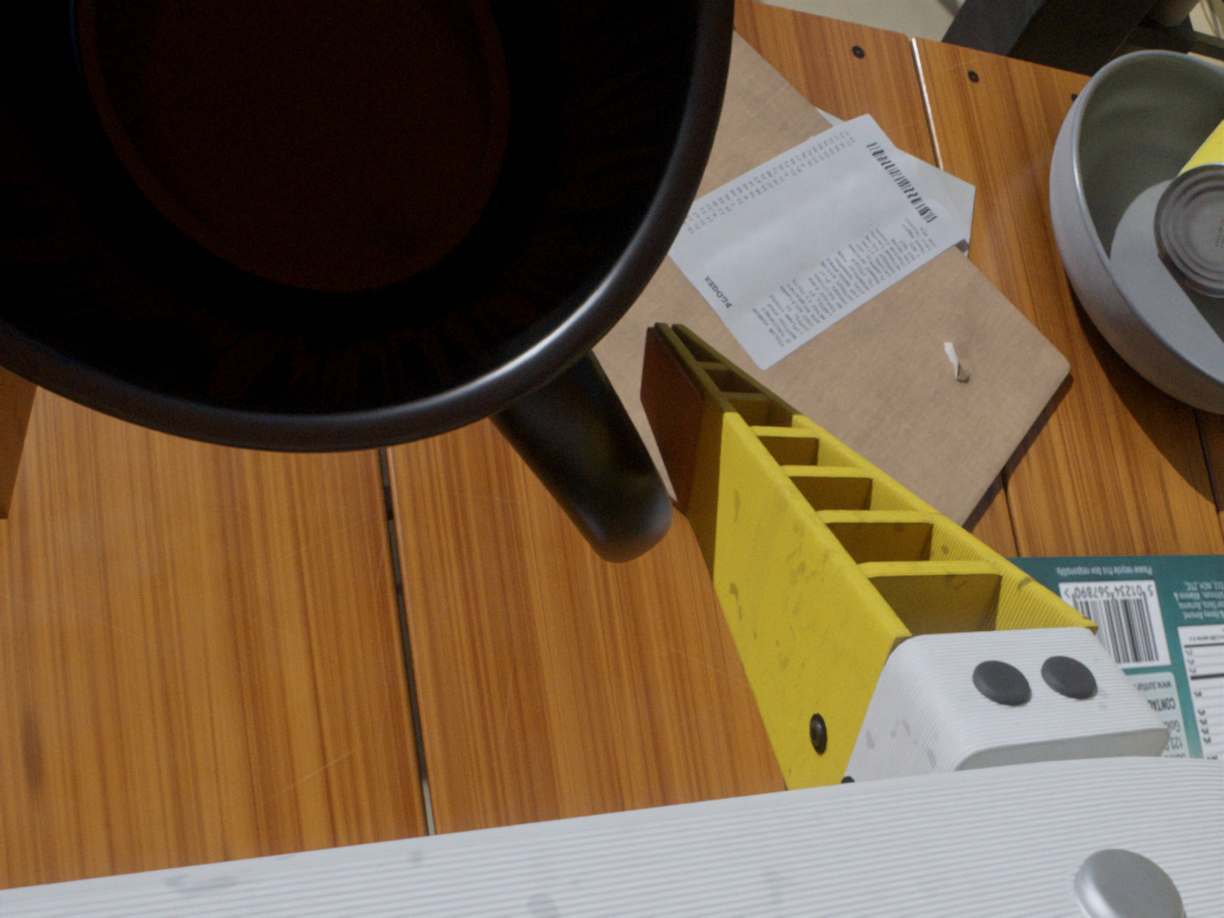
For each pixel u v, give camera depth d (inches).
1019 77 20.52
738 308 16.61
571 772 14.50
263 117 5.56
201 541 12.96
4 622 11.90
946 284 18.55
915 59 19.52
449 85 5.86
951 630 3.45
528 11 5.66
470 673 14.13
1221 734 16.89
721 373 4.38
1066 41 34.41
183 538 12.88
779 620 3.62
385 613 13.78
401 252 6.19
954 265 18.70
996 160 19.85
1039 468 18.98
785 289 17.07
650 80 3.77
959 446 18.06
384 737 13.53
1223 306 21.32
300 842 12.91
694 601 15.69
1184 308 20.79
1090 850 1.97
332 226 5.97
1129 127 20.87
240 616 13.02
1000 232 19.56
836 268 17.57
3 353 2.90
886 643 2.86
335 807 13.14
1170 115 21.25
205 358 3.91
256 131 5.58
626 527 4.75
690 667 15.49
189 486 13.00
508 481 14.78
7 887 11.51
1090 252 18.31
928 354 18.10
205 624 12.83
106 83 5.19
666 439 4.59
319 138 5.72
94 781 12.05
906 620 3.33
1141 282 20.38
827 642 3.25
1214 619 17.25
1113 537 19.47
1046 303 19.75
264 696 12.99
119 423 12.76
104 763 12.13
